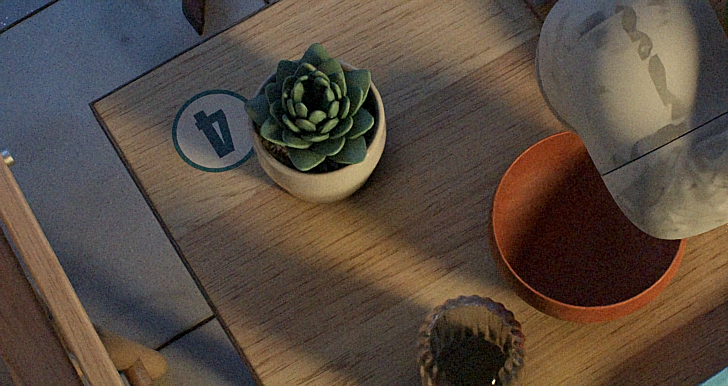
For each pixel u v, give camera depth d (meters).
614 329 1.331
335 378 1.330
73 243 2.133
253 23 1.412
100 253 2.128
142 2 2.215
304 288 1.350
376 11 1.410
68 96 2.185
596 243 1.342
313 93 1.304
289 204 1.369
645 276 1.325
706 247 1.346
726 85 0.922
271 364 1.335
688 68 0.911
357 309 1.344
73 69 2.195
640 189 0.928
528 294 1.286
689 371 1.320
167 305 2.107
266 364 1.336
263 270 1.356
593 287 1.332
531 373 1.325
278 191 1.373
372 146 1.309
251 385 2.076
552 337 1.332
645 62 0.908
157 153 1.385
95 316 2.107
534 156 1.330
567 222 1.348
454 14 1.407
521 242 1.340
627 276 1.332
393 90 1.391
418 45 1.401
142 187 1.380
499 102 1.385
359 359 1.333
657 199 0.926
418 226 1.360
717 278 1.339
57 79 2.192
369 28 1.407
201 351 2.090
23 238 1.307
